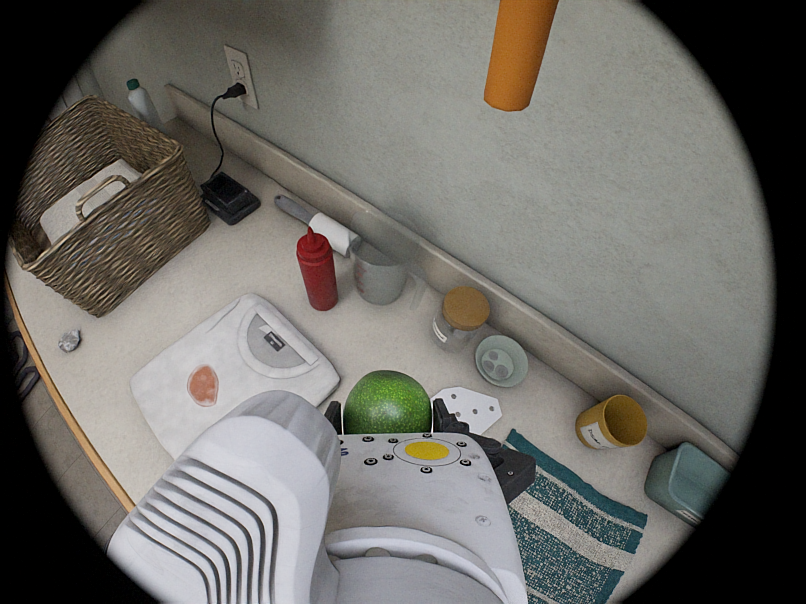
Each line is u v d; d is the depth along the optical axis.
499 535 0.098
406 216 0.602
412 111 0.440
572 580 0.428
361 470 0.134
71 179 0.702
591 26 0.252
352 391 0.243
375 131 0.507
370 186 0.608
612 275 0.416
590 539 0.460
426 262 0.626
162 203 0.568
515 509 0.480
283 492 0.050
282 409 0.060
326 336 0.603
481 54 0.332
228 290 0.634
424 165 0.494
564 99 0.313
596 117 0.305
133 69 0.915
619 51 0.252
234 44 0.558
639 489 0.503
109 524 1.082
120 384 0.526
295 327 0.607
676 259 0.344
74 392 0.509
